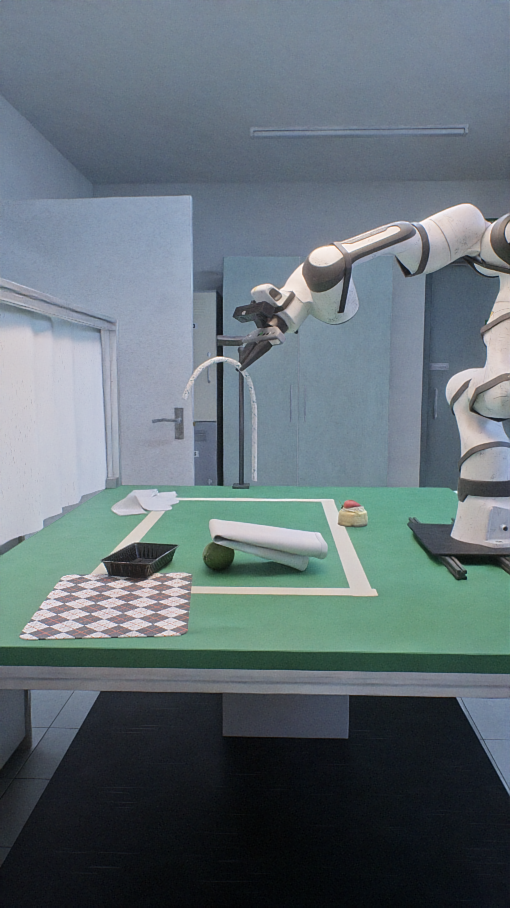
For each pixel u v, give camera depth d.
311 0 2.497
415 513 1.969
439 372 5.075
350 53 2.904
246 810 1.560
